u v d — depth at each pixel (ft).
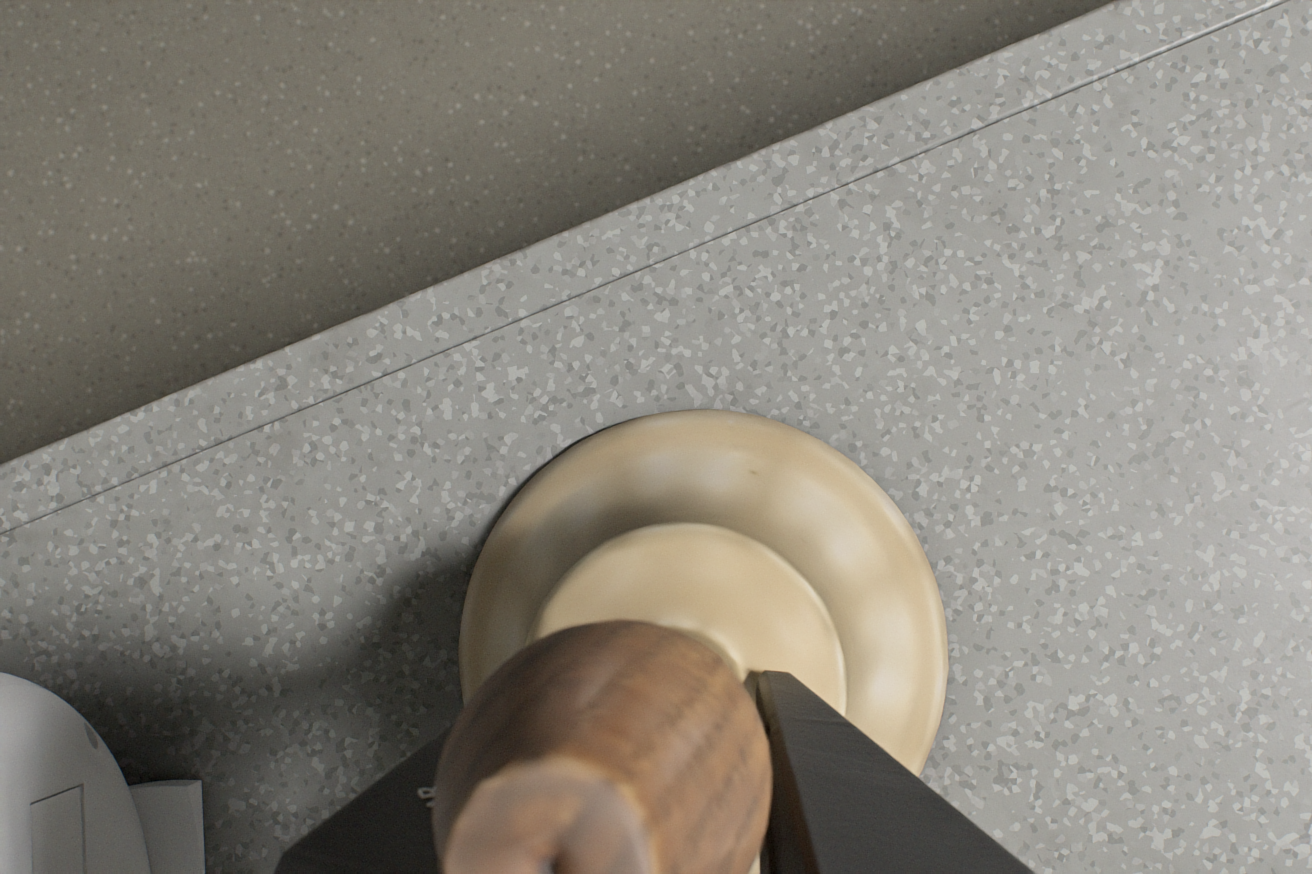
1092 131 0.796
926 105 0.803
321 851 0.415
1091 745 0.772
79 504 0.816
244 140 3.930
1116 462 0.782
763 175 0.806
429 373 0.809
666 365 0.801
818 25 3.854
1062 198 0.794
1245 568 0.774
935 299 0.795
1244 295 0.784
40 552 0.816
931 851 0.458
